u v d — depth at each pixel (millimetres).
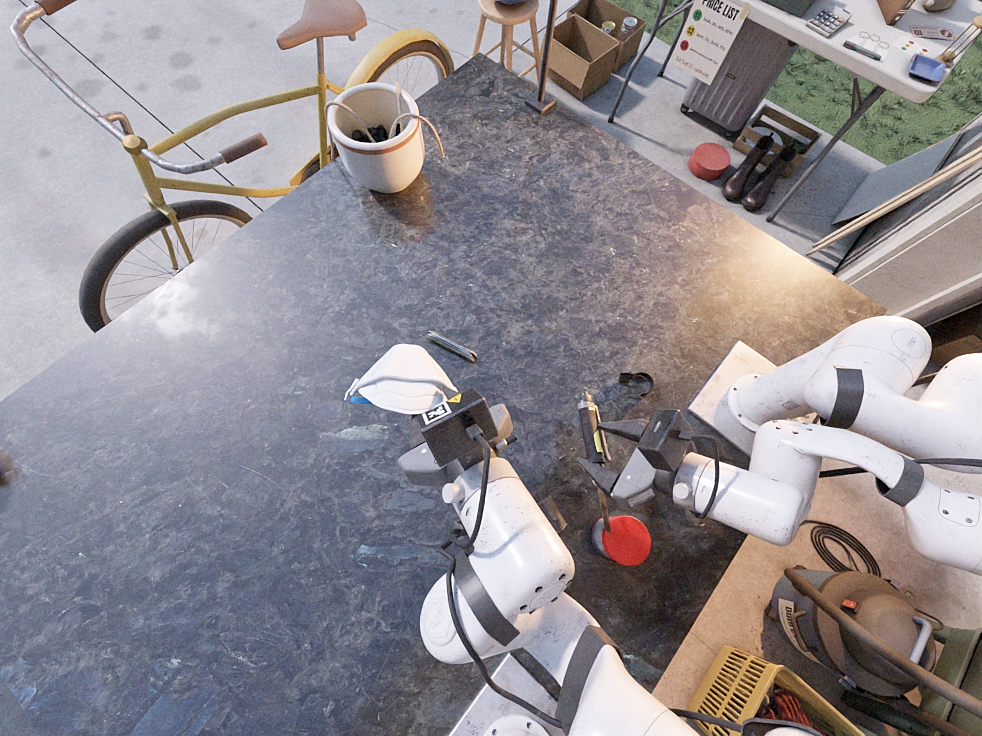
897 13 1490
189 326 878
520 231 983
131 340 864
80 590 708
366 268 937
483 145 1071
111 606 701
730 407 829
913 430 496
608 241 979
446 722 658
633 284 941
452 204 1005
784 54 1890
